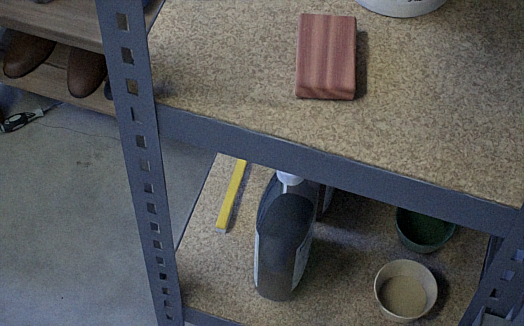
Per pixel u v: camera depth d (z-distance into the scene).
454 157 0.709
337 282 1.092
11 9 1.818
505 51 0.760
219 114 0.724
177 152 2.247
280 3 0.779
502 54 0.759
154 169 0.815
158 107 0.732
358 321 1.068
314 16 0.750
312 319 1.069
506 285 0.783
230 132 0.728
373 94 0.736
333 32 0.743
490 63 0.754
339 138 0.716
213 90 0.735
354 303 1.079
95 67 2.105
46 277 2.080
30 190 2.188
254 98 0.732
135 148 0.795
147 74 0.695
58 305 2.048
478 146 0.715
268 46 0.757
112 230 2.142
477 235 1.125
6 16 1.810
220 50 0.754
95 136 2.264
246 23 0.768
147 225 0.915
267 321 1.066
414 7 0.763
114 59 0.692
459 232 1.126
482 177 0.701
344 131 0.719
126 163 0.822
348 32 0.743
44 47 2.142
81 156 2.236
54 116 2.291
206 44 0.757
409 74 0.746
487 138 0.718
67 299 2.056
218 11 0.774
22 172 2.212
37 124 2.278
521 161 0.709
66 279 2.079
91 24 1.801
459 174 0.702
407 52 0.757
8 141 2.253
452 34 0.768
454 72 0.749
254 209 1.136
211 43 0.757
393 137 0.717
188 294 1.081
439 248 1.115
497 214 0.701
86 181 2.203
